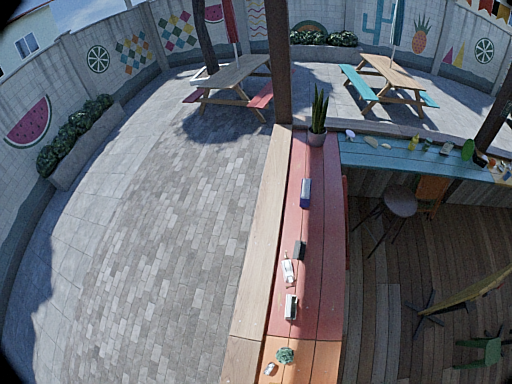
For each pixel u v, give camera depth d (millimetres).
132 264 2090
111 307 1758
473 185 1738
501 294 1222
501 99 907
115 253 2191
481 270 1497
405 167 1360
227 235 2238
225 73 3218
